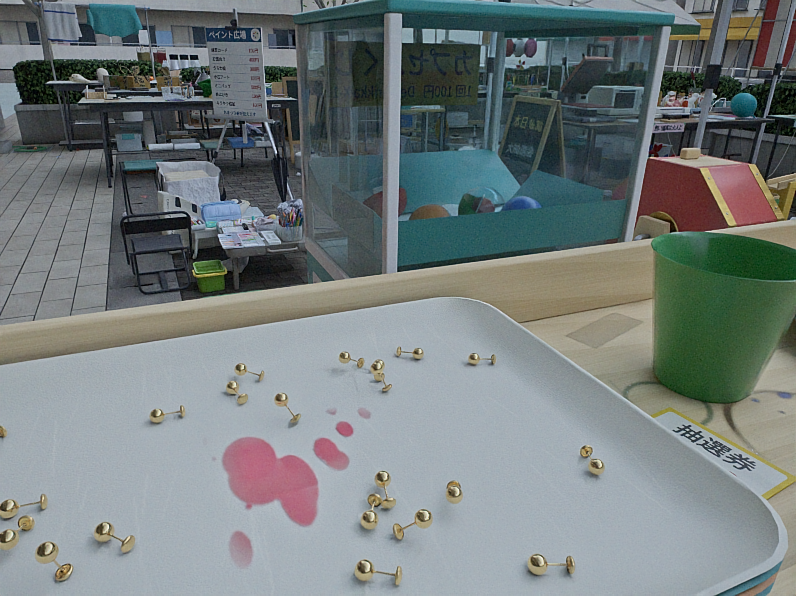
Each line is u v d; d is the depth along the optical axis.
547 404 0.302
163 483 0.242
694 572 0.202
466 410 0.295
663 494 0.239
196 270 2.893
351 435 0.274
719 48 2.482
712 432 0.309
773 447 0.301
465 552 0.211
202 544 0.212
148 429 0.276
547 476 0.250
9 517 0.220
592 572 0.204
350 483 0.244
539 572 0.200
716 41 2.485
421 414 0.291
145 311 0.322
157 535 0.216
